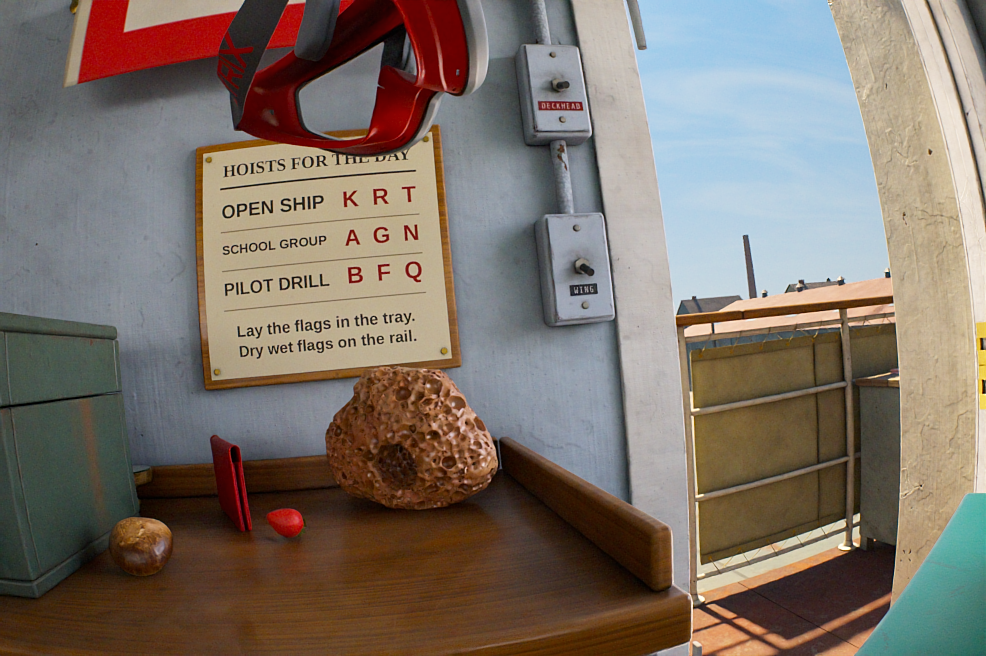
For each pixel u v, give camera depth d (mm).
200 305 590
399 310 629
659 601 268
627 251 680
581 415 670
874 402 2221
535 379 662
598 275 639
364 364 620
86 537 352
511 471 587
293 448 612
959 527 238
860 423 2405
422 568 353
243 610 288
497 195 664
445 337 636
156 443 583
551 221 632
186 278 598
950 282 1074
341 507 522
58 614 252
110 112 584
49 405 331
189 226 600
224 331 594
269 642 250
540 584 311
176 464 586
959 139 902
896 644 160
